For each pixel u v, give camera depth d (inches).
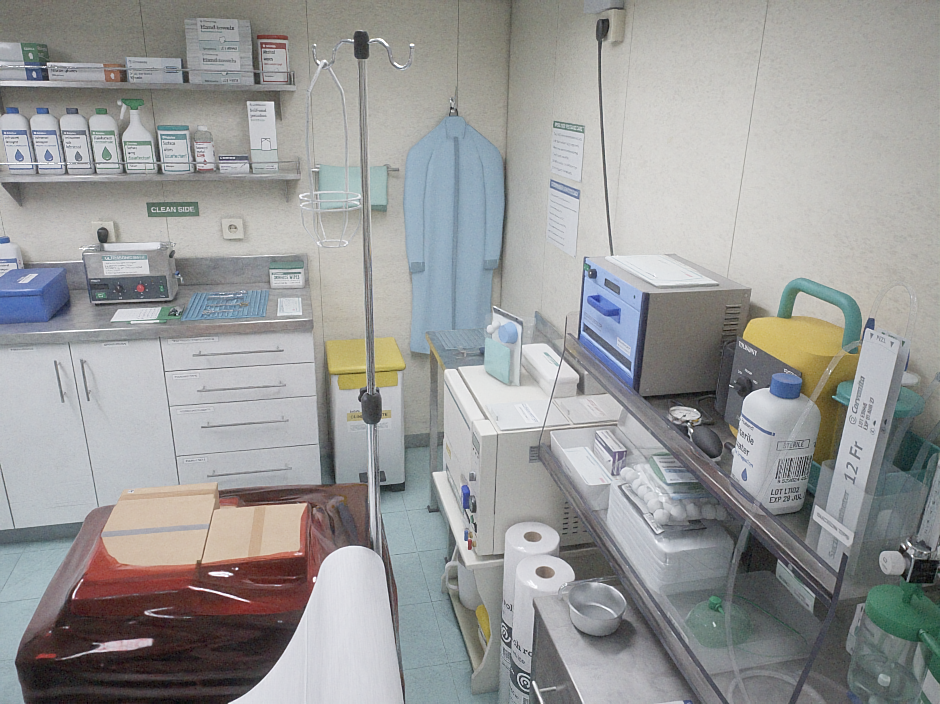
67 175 106.82
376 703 37.14
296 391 110.62
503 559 79.25
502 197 126.09
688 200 69.27
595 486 63.36
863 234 48.18
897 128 44.96
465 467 80.91
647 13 74.82
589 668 52.13
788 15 54.01
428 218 124.26
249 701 51.07
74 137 106.51
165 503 79.33
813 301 53.26
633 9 77.74
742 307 58.17
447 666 89.68
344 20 114.15
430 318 131.38
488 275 131.26
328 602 45.08
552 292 108.08
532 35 109.77
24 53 100.69
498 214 126.73
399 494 126.71
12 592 100.97
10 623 95.29
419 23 116.73
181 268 120.81
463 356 101.50
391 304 131.84
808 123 52.63
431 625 96.39
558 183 102.54
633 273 61.24
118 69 102.85
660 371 58.52
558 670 54.57
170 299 112.16
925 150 43.07
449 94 121.53
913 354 44.82
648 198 77.05
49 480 106.77
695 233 68.42
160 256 109.60
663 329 57.24
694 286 57.92
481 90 122.47
